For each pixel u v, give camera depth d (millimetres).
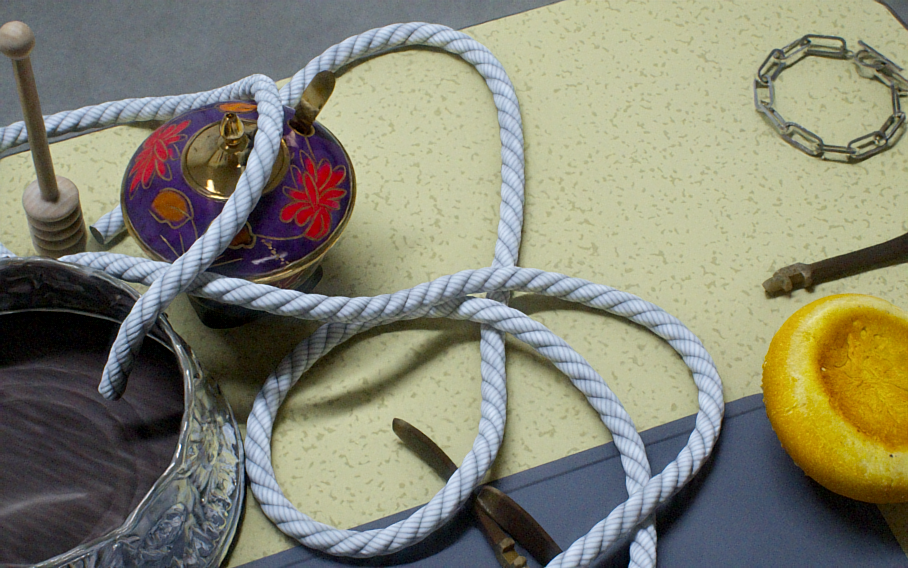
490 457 698
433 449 705
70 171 789
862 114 810
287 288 723
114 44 1849
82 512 694
